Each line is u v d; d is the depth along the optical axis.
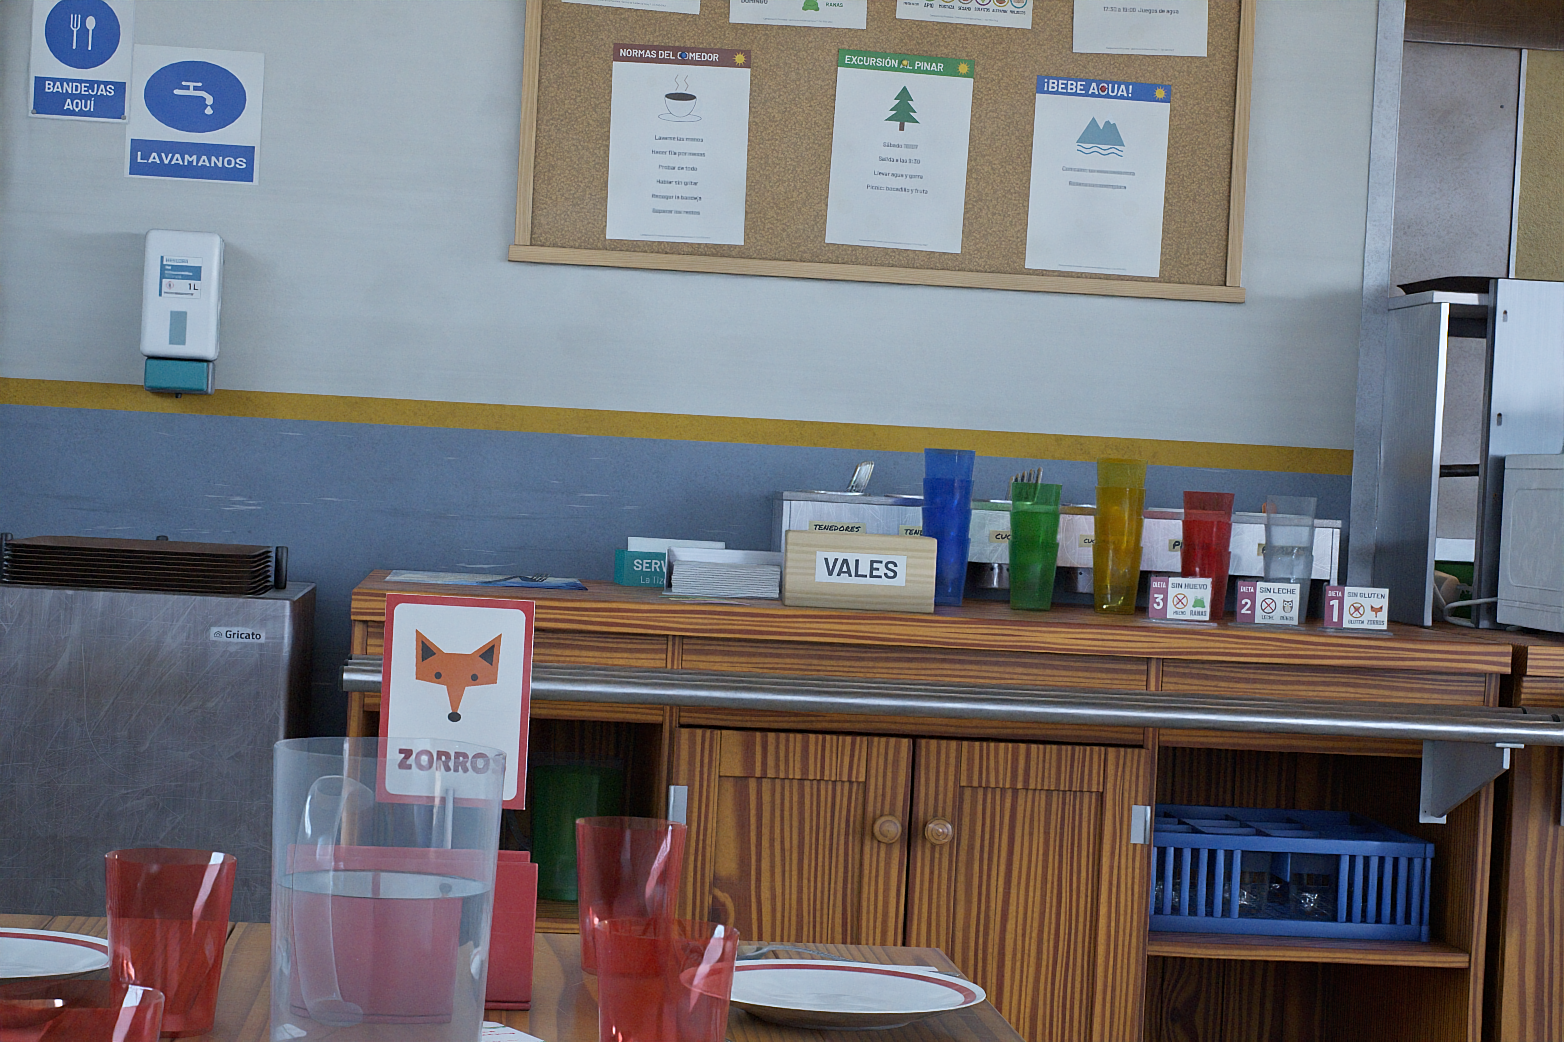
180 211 4.772
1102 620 4.278
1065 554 4.701
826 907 4.155
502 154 4.816
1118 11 4.883
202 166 4.771
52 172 4.754
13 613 4.088
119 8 4.754
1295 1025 4.915
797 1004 1.959
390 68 4.798
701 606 4.106
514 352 4.823
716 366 4.852
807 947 2.238
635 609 4.097
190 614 4.109
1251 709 3.857
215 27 4.772
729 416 4.856
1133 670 4.201
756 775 4.136
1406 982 4.534
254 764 4.120
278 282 4.788
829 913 4.155
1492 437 4.682
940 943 4.162
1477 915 4.251
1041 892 4.182
